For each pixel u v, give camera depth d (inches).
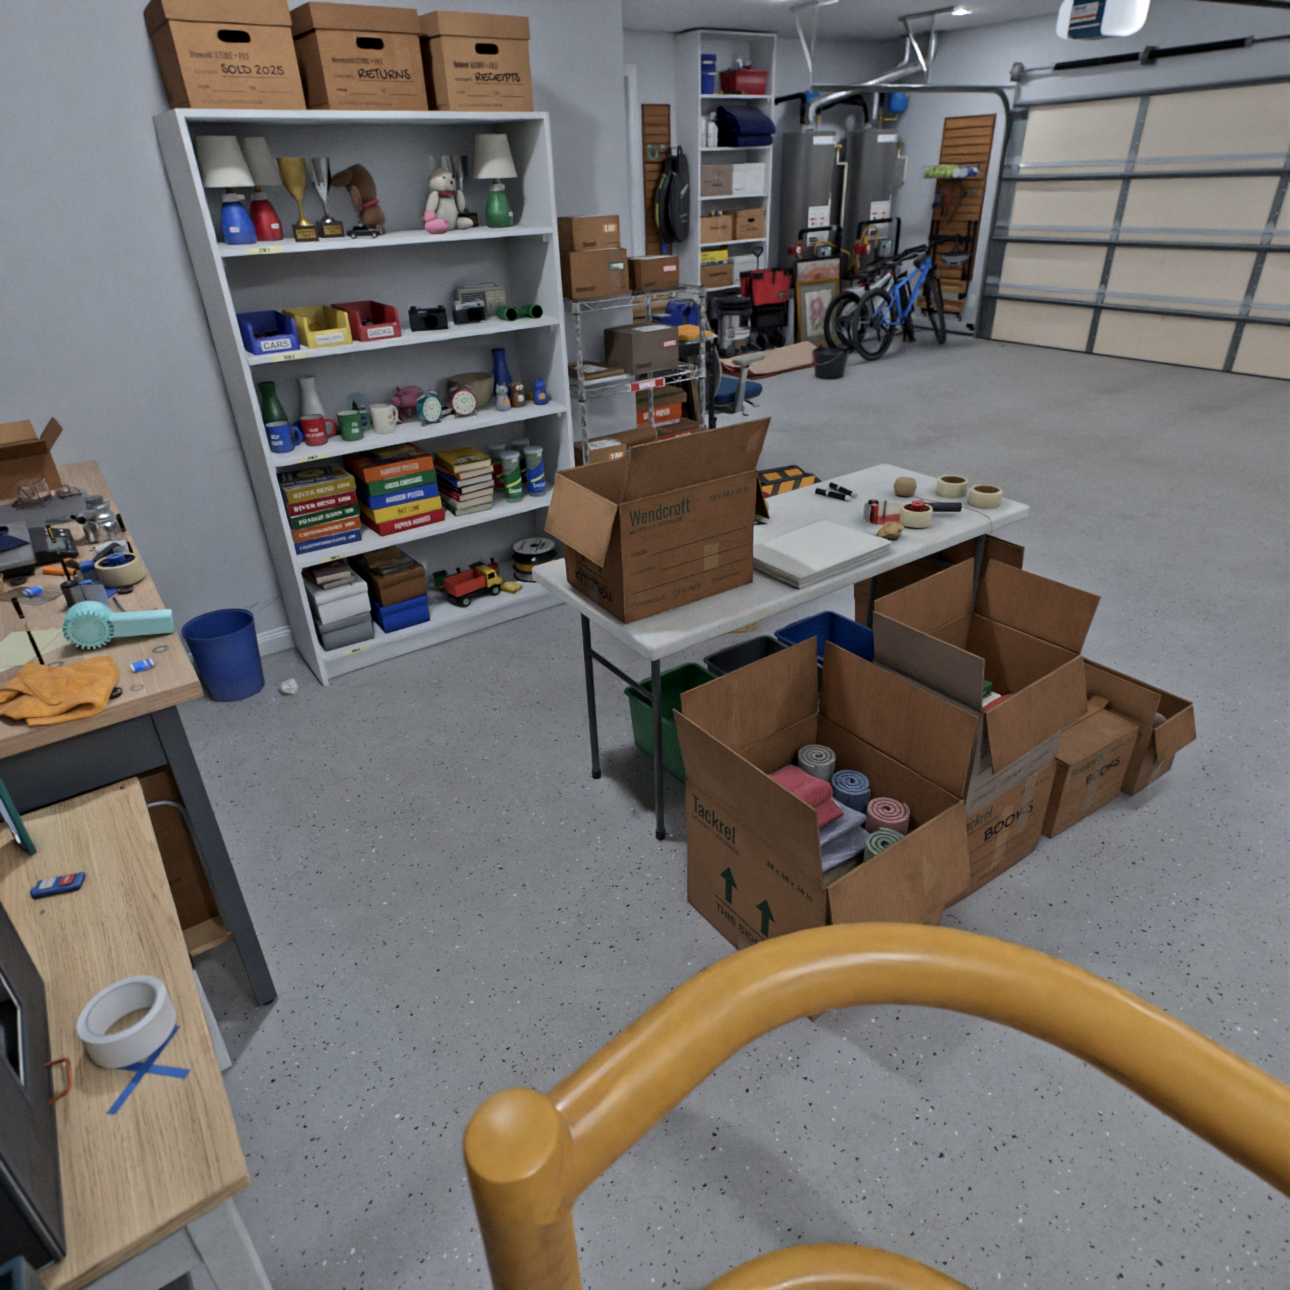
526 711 123.73
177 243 113.50
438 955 85.66
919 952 33.88
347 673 134.92
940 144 353.15
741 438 81.17
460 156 124.30
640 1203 64.76
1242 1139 28.31
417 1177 66.99
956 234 331.45
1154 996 79.14
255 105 99.39
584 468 88.93
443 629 142.23
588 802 105.48
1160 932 85.50
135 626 69.80
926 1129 68.97
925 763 81.24
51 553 84.75
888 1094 71.58
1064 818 97.12
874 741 86.02
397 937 87.86
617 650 138.55
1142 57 281.88
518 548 151.31
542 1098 27.83
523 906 90.94
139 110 106.37
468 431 145.88
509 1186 25.70
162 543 126.08
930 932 34.59
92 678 63.83
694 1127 69.64
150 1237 36.58
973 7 285.65
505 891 92.92
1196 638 135.96
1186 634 137.17
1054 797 95.10
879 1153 67.44
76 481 108.70
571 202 141.98
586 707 124.14
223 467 126.86
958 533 102.48
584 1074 29.82
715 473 82.71
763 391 292.42
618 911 89.89
